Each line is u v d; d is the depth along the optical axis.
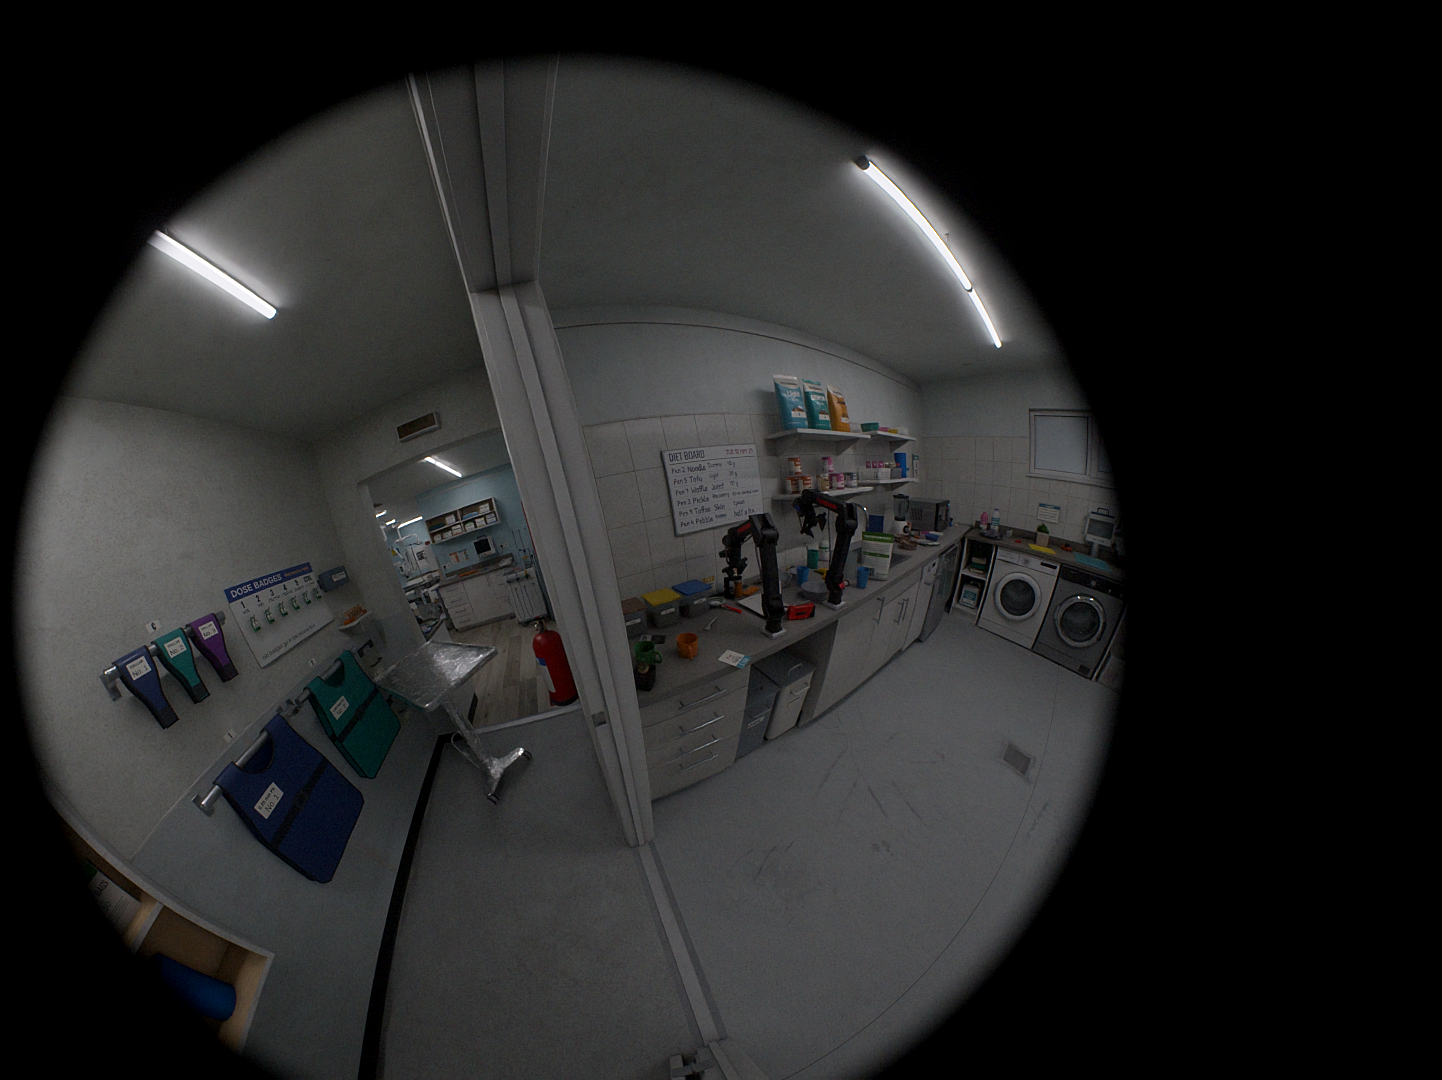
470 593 4.230
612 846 1.058
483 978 0.507
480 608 4.340
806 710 1.221
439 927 0.716
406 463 1.369
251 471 0.700
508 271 0.266
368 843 0.866
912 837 0.437
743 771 1.211
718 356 0.980
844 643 1.008
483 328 0.351
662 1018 0.306
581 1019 0.347
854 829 0.647
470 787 1.570
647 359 0.970
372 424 1.187
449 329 0.784
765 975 0.331
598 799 1.338
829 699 1.157
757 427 1.139
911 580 1.004
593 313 0.857
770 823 0.891
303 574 1.032
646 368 0.987
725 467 1.189
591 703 0.646
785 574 1.250
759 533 0.818
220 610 0.548
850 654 1.057
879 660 1.185
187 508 0.401
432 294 0.551
